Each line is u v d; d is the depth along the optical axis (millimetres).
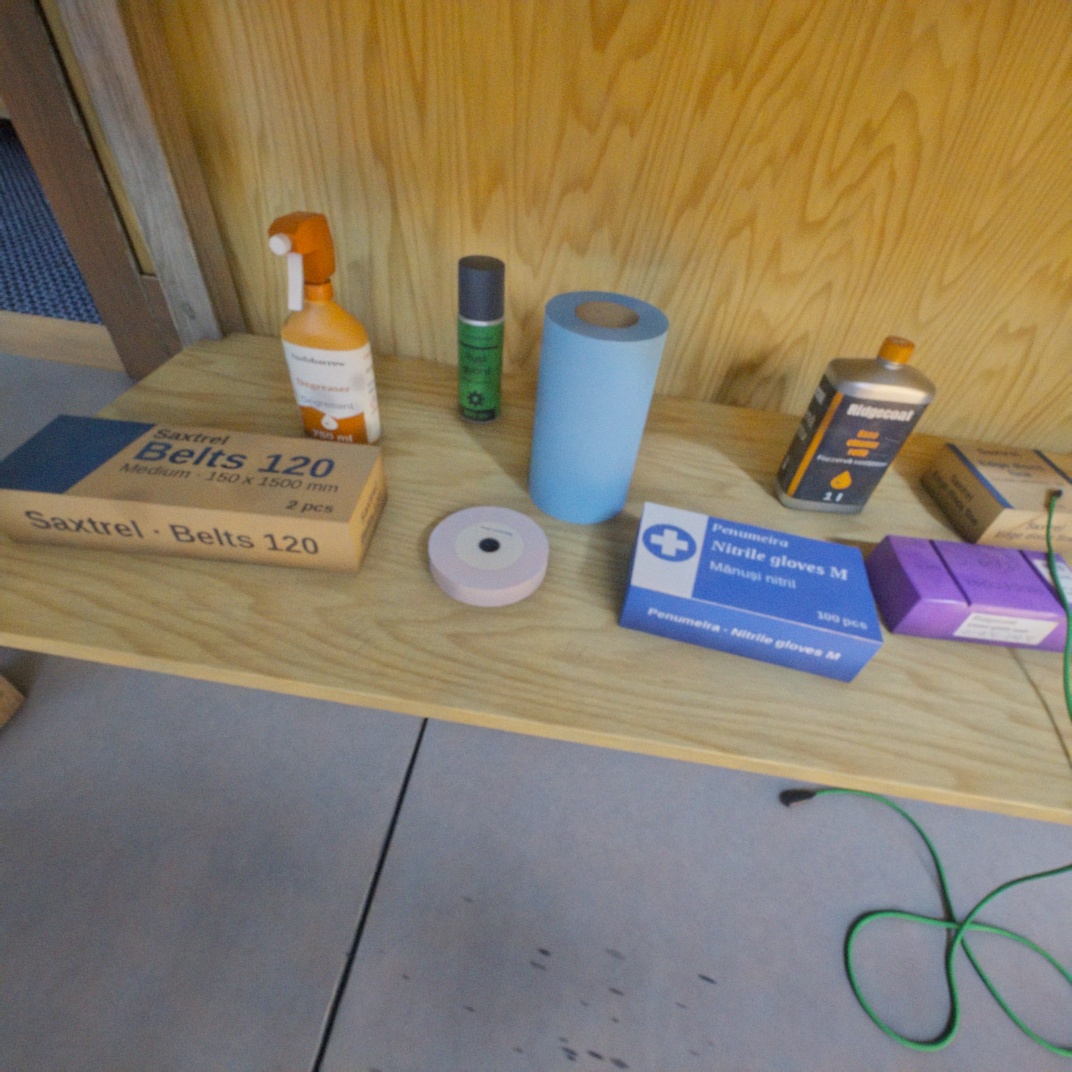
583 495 611
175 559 548
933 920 553
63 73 790
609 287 853
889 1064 476
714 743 458
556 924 527
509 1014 478
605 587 571
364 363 625
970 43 626
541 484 628
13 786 572
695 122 705
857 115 680
